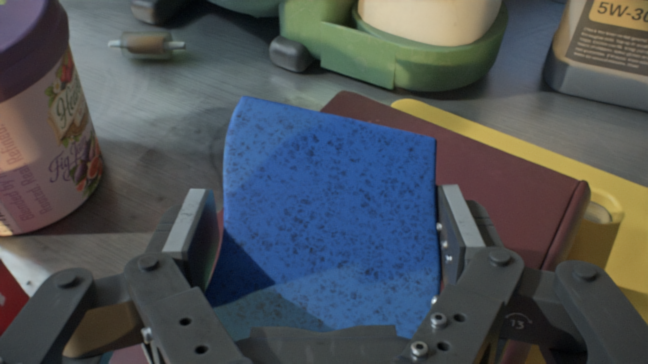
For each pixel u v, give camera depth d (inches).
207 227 6.50
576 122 14.99
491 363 4.73
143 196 13.26
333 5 14.84
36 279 11.69
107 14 18.84
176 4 18.41
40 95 10.55
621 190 12.79
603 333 4.34
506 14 15.41
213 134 14.68
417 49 14.33
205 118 15.16
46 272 11.81
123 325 5.23
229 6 16.58
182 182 13.56
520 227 10.54
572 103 15.53
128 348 8.92
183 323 4.35
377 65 15.24
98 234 12.49
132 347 8.93
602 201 12.89
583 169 13.25
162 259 5.37
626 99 15.12
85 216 12.85
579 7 14.08
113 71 16.64
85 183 12.88
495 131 14.17
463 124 14.36
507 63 16.82
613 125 14.90
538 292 5.10
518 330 5.25
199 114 15.27
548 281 5.24
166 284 5.02
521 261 5.21
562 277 4.98
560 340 5.14
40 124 10.85
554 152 14.21
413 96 15.76
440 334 4.10
